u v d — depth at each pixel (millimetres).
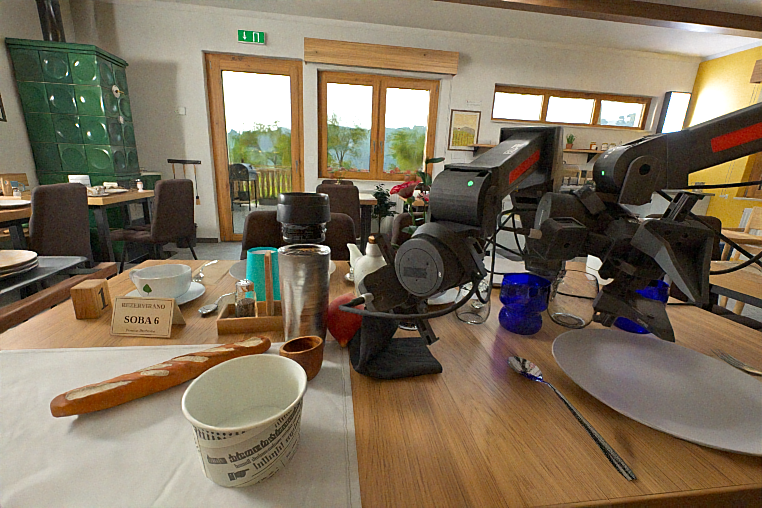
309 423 376
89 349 500
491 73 4145
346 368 481
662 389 453
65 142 2974
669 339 298
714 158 371
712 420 398
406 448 349
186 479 303
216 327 584
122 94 3199
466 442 360
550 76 4248
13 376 432
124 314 547
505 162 403
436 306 716
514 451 351
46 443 335
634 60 4333
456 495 300
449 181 370
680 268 292
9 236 2332
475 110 4238
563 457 346
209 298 705
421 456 340
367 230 3133
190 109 3821
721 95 4203
